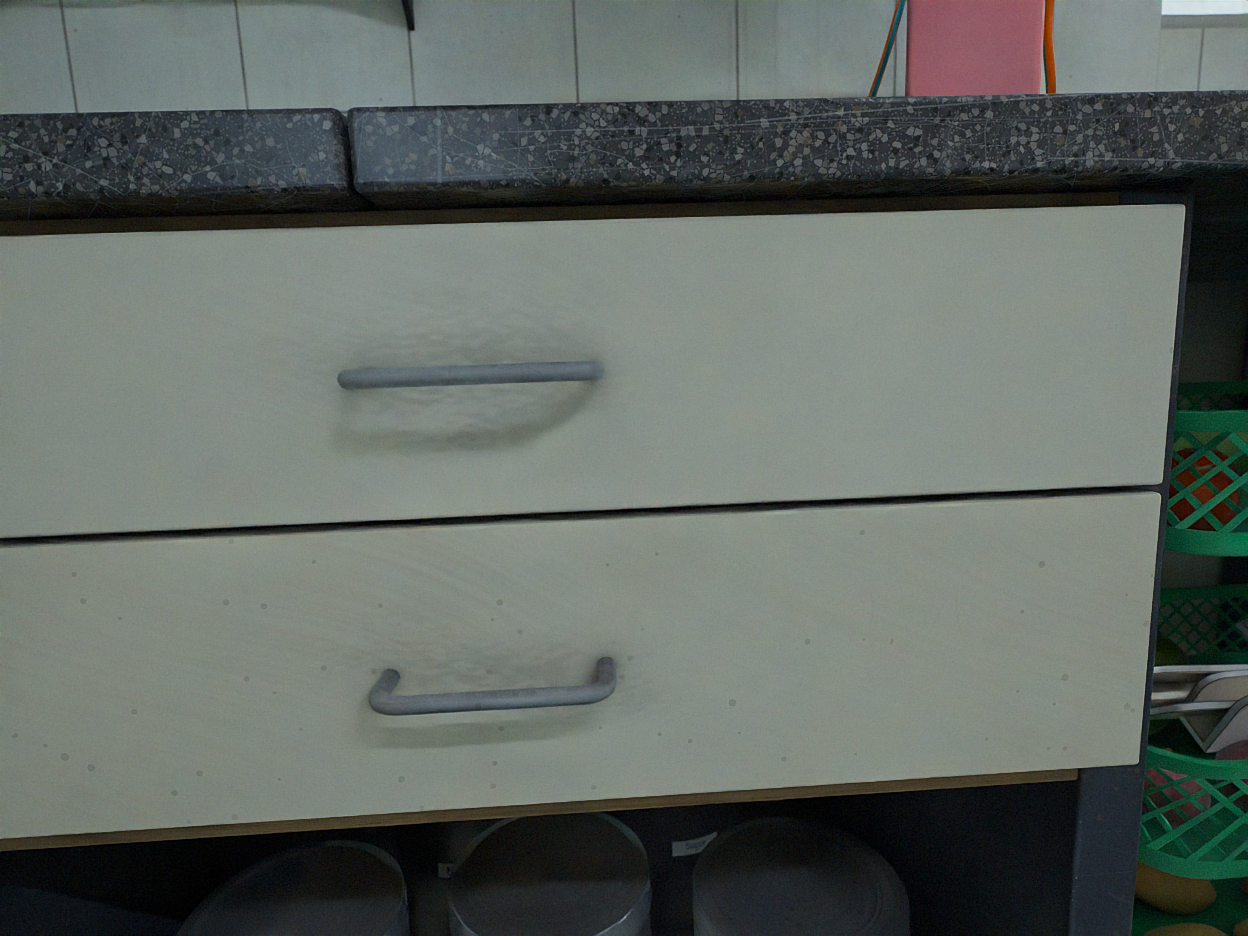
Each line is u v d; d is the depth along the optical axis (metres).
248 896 0.593
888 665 0.368
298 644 0.350
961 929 0.554
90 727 0.350
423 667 0.355
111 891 0.534
